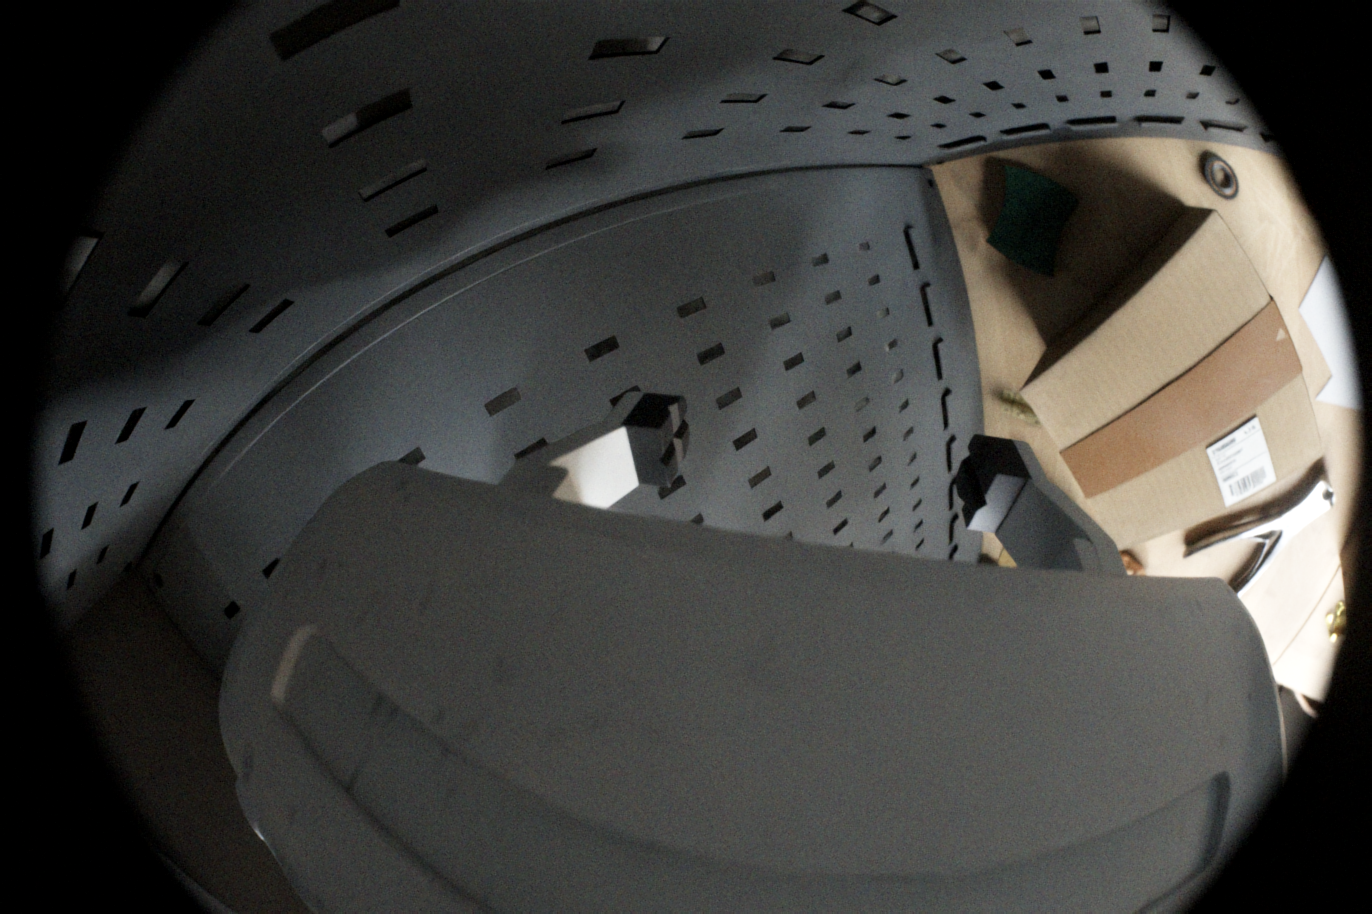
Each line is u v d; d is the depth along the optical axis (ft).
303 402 0.348
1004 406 1.101
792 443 0.762
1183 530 0.563
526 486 0.225
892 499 0.989
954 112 0.341
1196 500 0.357
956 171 0.778
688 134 0.744
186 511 0.235
